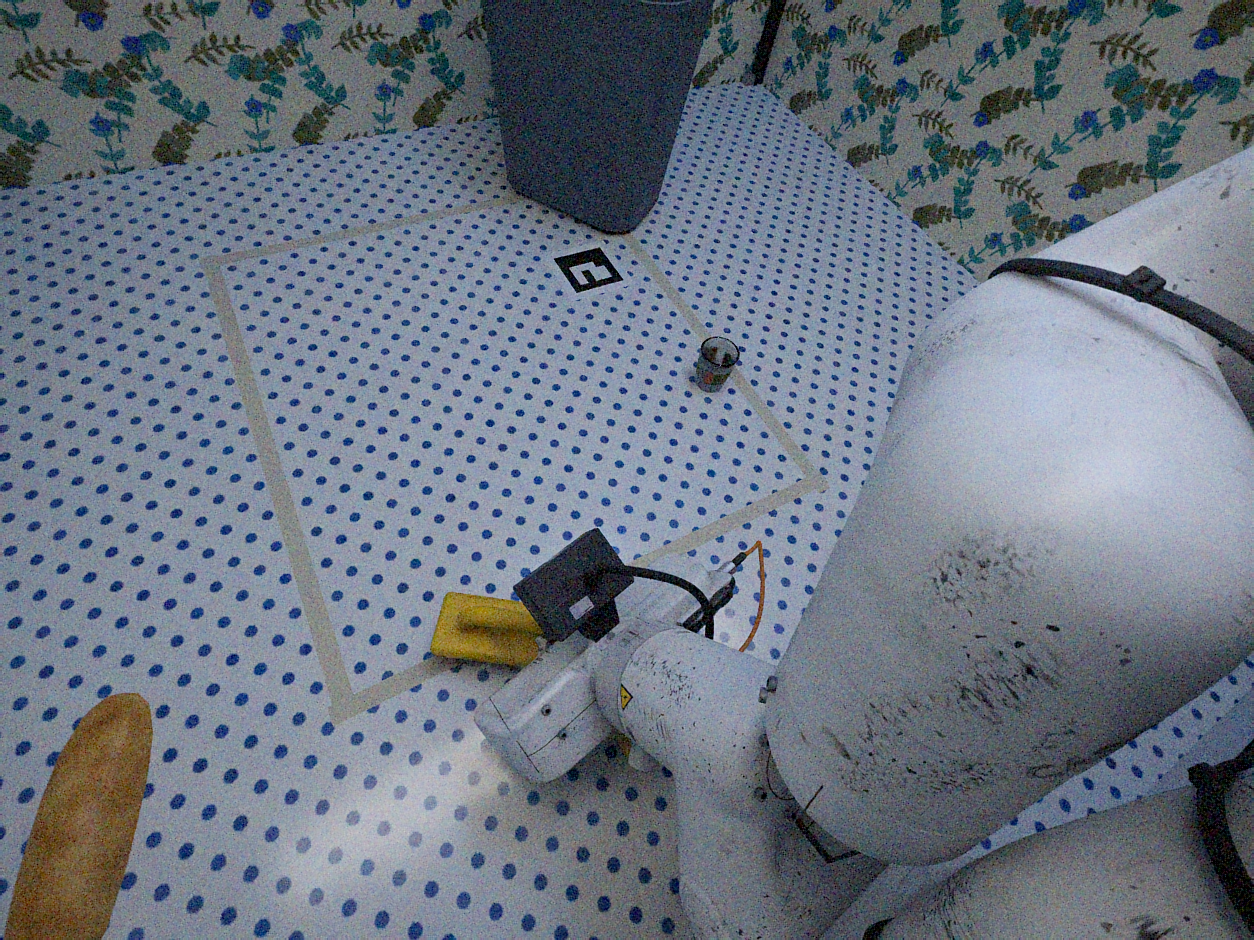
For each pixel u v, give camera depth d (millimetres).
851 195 1013
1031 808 530
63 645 493
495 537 596
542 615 374
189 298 701
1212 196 156
